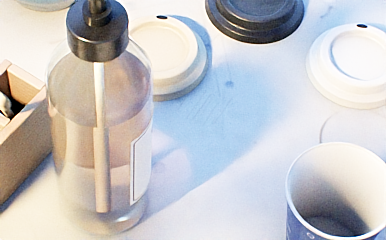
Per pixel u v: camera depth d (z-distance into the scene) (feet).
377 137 2.840
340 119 2.867
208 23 3.035
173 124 2.824
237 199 2.701
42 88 2.567
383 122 2.871
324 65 2.897
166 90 2.855
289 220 2.438
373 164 2.452
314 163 2.485
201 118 2.841
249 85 2.915
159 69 2.874
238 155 2.779
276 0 3.046
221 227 2.651
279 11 2.996
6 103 2.231
